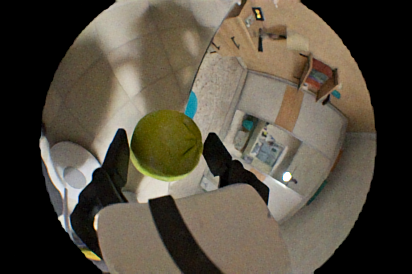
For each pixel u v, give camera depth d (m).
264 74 1.169
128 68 0.102
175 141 0.072
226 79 1.184
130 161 0.198
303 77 0.546
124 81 0.111
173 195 1.597
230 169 0.077
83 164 0.075
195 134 0.089
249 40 0.350
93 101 0.076
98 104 0.088
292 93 0.987
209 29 0.149
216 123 1.558
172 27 0.096
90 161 0.092
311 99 0.793
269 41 0.459
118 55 0.069
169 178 0.081
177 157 0.074
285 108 1.110
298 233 0.685
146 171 0.072
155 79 0.160
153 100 0.184
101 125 0.109
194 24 0.116
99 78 0.065
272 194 1.308
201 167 1.925
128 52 0.080
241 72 1.365
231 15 0.185
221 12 0.108
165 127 0.071
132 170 0.211
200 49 0.185
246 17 0.183
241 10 0.136
